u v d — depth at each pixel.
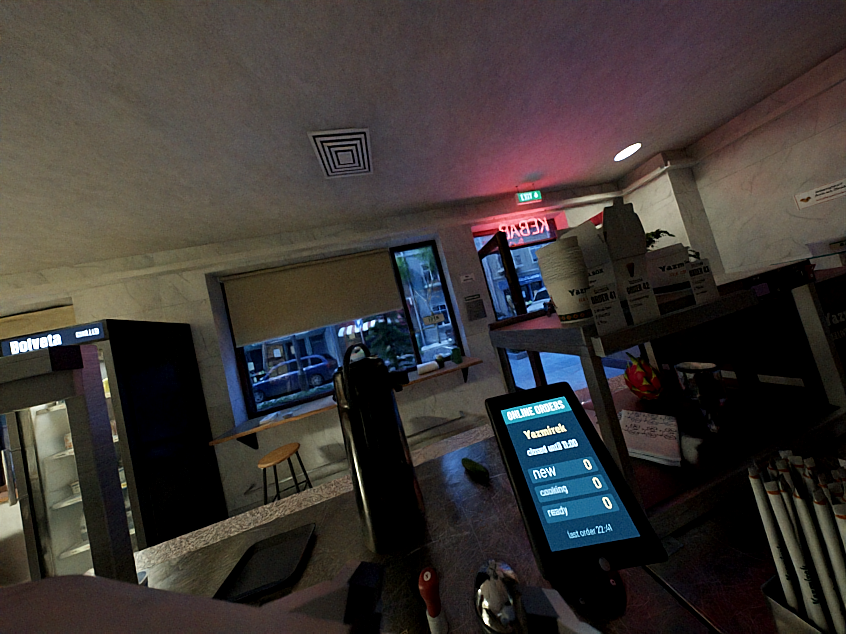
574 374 3.278
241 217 1.908
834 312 0.500
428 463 0.678
